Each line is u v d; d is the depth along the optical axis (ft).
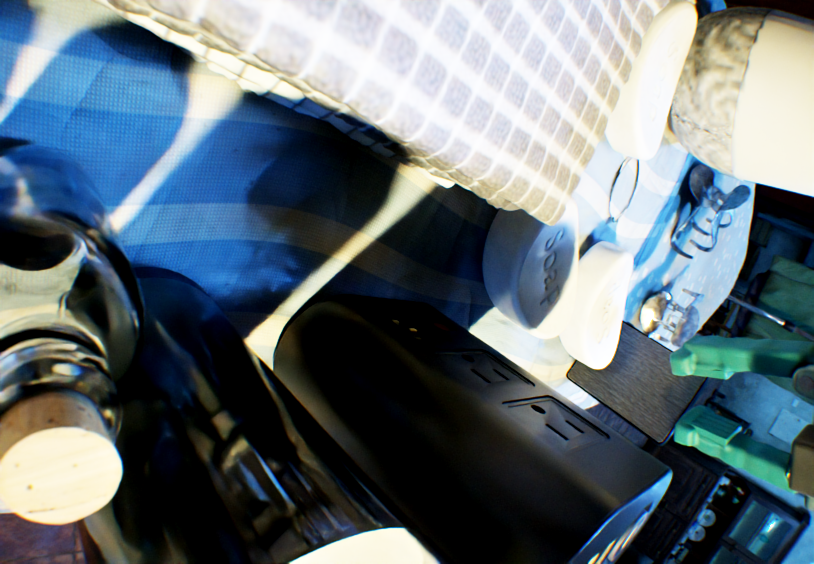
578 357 1.117
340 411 0.526
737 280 15.379
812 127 0.775
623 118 0.830
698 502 15.224
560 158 0.518
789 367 0.786
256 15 0.240
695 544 16.247
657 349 1.178
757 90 0.828
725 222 1.815
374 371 0.532
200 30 0.268
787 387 5.642
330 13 0.264
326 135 0.557
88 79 0.375
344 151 0.582
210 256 0.526
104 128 0.402
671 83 0.869
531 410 0.524
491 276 0.820
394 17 0.295
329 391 0.544
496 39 0.369
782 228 15.246
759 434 23.953
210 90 0.452
